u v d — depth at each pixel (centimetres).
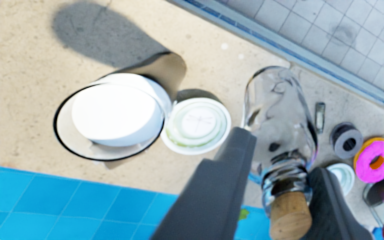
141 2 31.0
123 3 30.3
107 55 30.8
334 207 7.8
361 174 48.7
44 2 27.5
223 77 37.0
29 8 27.1
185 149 35.2
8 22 26.7
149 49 32.5
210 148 36.3
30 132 29.4
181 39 33.7
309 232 8.2
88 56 30.1
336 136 45.8
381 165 51.5
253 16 117.1
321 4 129.7
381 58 153.7
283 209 7.8
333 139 45.8
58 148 30.9
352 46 143.2
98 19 29.7
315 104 44.7
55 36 28.5
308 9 127.4
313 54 119.3
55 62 29.0
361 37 144.3
